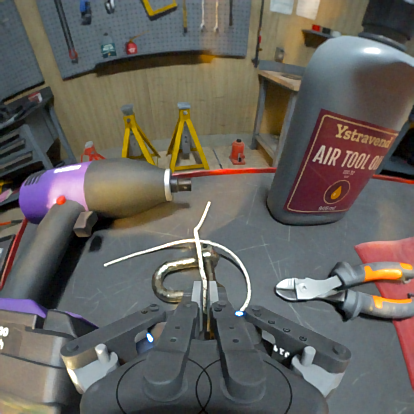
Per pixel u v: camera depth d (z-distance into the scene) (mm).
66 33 839
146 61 1224
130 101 1536
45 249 161
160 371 57
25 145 1175
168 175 195
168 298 178
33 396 80
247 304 180
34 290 150
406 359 138
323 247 210
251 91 1550
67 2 643
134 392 58
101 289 196
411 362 135
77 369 74
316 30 893
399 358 141
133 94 1480
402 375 132
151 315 104
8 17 581
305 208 198
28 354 93
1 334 98
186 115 1475
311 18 849
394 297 172
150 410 52
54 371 89
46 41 855
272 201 222
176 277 199
